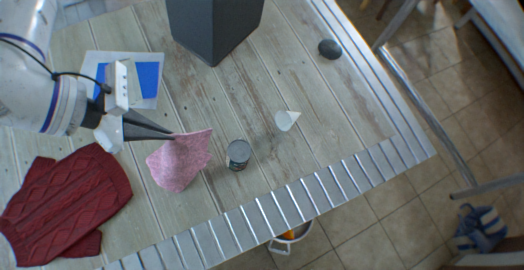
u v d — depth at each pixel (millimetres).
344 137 894
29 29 361
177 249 759
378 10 2107
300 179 846
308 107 916
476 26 2170
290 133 881
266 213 798
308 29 1019
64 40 918
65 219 734
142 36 946
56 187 759
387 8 2127
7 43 334
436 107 1868
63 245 709
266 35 992
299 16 1036
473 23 2183
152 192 787
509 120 1917
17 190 751
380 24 2059
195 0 699
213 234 780
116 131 467
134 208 769
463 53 2072
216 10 701
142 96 873
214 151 840
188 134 607
